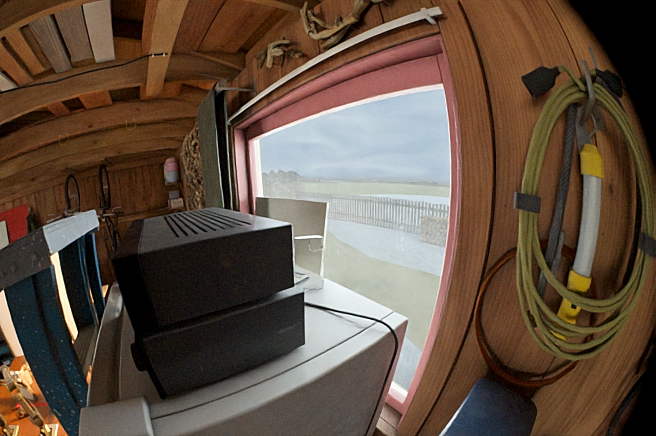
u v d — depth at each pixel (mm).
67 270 539
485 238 334
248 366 370
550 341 169
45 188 2574
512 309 306
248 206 1421
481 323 372
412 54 372
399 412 683
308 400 361
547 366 218
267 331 371
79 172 2829
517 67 167
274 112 981
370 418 554
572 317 147
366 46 415
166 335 288
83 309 592
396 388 797
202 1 541
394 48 371
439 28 248
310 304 574
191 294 299
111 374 354
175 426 262
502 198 298
